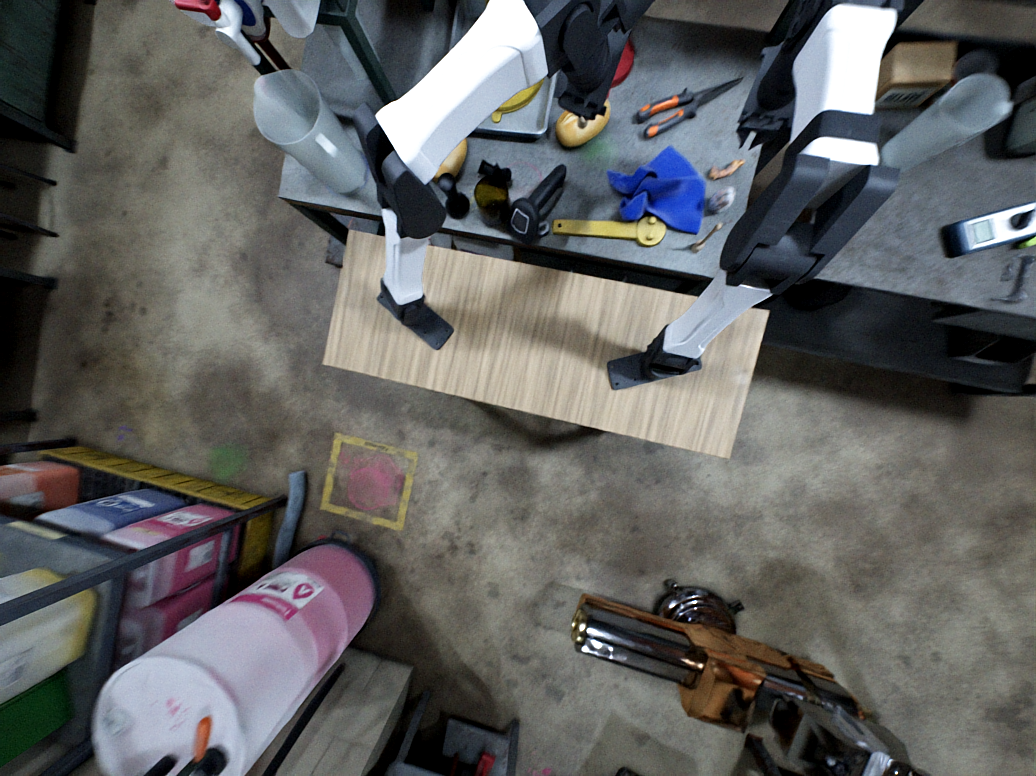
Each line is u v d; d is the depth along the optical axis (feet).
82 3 5.885
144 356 6.017
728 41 2.465
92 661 3.669
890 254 2.233
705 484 5.109
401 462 5.595
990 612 4.775
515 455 5.393
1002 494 4.705
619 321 2.506
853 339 4.188
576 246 2.630
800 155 1.018
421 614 5.657
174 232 5.866
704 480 5.109
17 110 5.338
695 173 2.514
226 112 5.684
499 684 5.562
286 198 2.866
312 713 3.264
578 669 5.416
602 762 5.432
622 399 2.525
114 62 5.864
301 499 5.670
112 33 5.848
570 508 5.334
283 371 5.752
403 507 5.615
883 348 4.158
